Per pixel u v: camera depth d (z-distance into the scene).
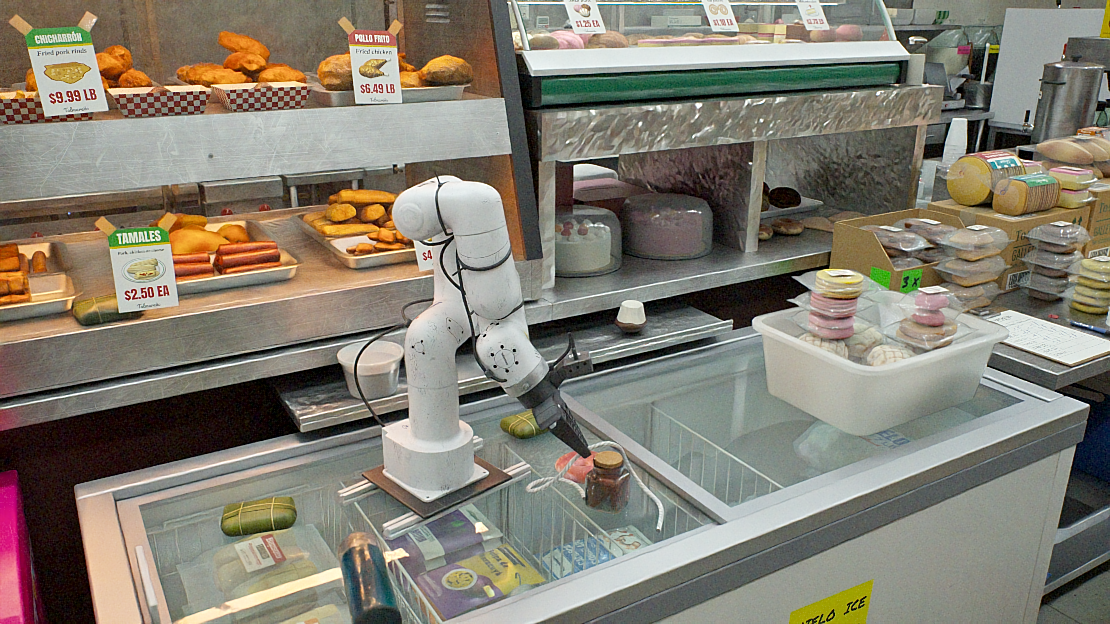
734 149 2.290
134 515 1.382
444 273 1.391
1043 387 1.911
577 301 1.958
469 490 1.414
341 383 1.705
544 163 1.923
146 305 1.516
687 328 2.002
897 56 2.428
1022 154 3.419
